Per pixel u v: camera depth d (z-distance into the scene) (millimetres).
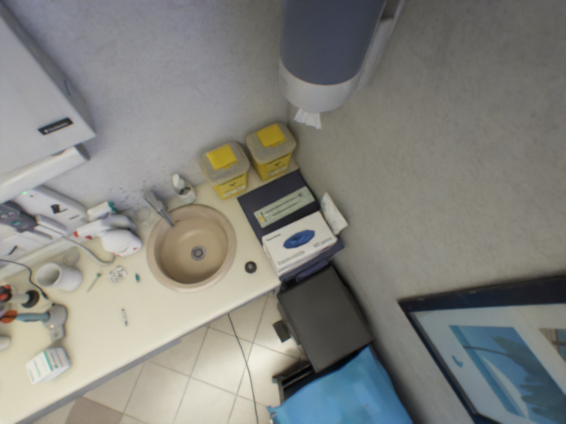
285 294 1204
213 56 728
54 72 544
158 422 1632
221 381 1699
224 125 982
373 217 851
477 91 406
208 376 1709
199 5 605
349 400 1054
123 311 1053
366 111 658
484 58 379
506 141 400
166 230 1204
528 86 348
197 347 1765
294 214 1169
